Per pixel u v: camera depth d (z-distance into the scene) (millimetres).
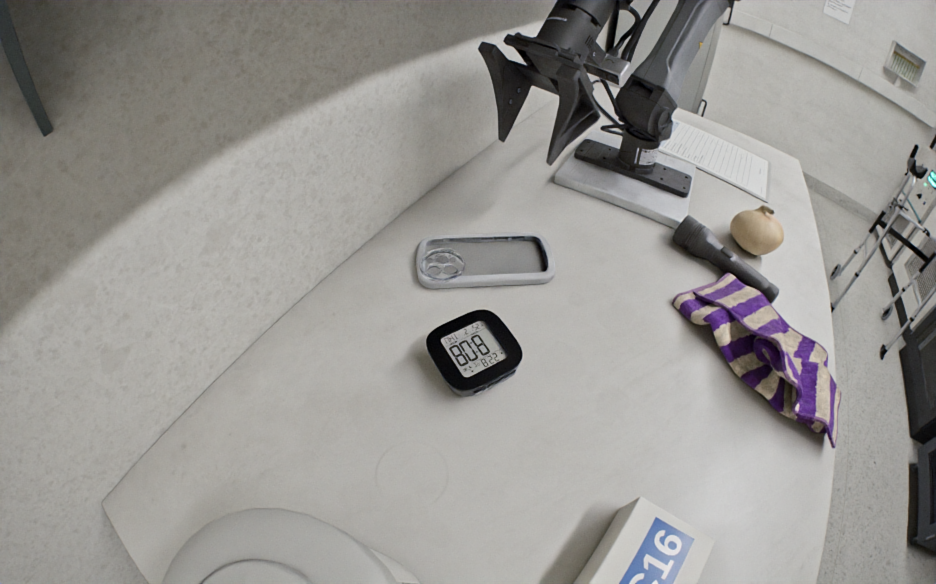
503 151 658
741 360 362
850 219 2098
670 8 813
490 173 608
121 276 237
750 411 330
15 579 156
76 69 145
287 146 333
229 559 120
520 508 288
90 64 152
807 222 553
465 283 440
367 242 501
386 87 405
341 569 123
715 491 282
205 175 273
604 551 234
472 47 499
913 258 1386
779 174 667
